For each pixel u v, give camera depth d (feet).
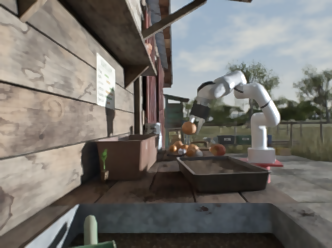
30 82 1.799
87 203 2.050
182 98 23.544
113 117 4.175
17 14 1.668
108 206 2.039
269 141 26.291
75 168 2.569
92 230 1.672
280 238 1.831
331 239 1.368
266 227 1.988
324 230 1.481
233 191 2.355
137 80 6.269
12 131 1.591
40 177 1.907
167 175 3.111
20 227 1.604
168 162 4.165
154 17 11.774
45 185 1.977
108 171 2.920
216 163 3.115
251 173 2.313
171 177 3.019
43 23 1.993
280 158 23.639
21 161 1.677
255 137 4.739
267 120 4.463
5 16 1.545
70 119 2.470
